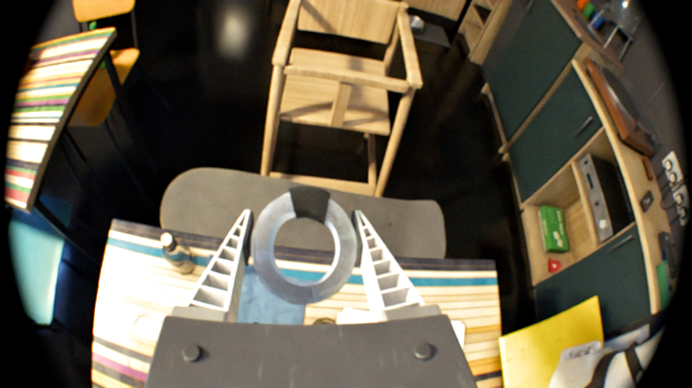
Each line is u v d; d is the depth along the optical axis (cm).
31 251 56.4
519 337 46.2
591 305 51.7
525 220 152.6
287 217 18.9
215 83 157.1
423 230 88.3
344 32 98.0
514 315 128.8
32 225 59.9
